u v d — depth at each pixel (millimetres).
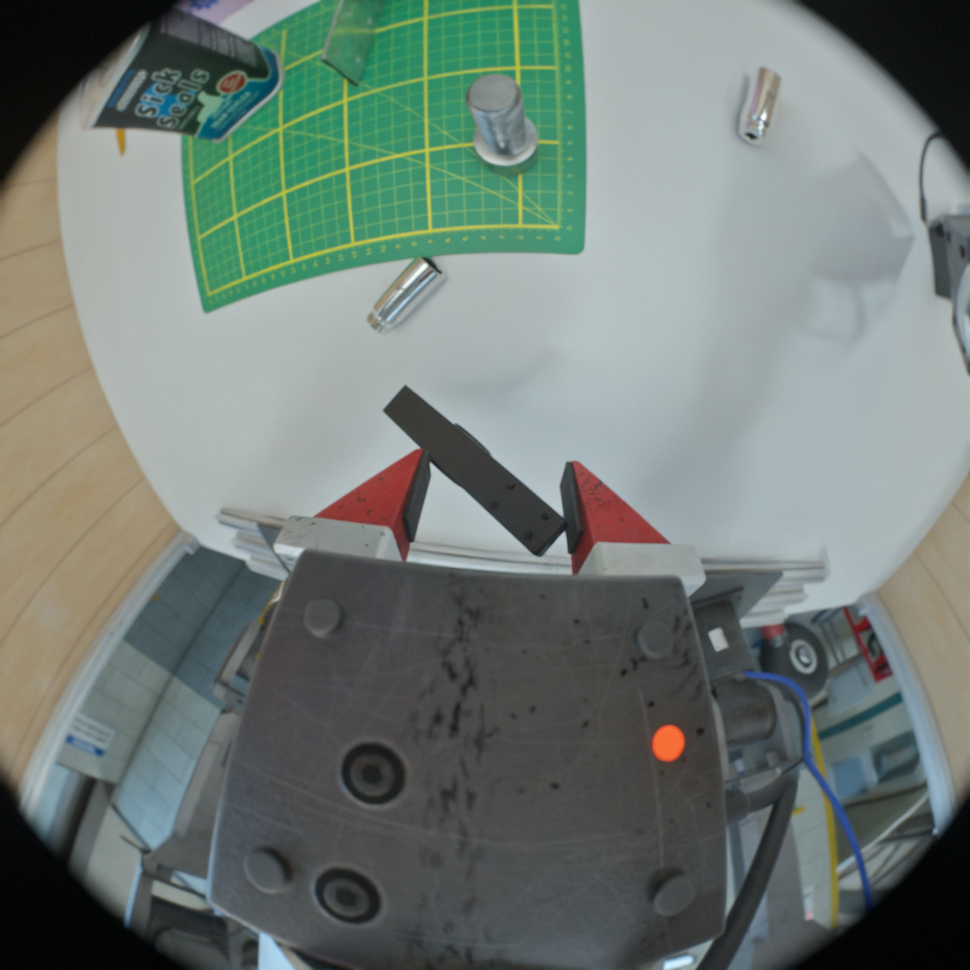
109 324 173
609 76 65
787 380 148
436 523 279
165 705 1080
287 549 64
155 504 367
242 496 310
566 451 215
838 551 229
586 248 134
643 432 196
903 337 89
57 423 166
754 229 100
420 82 76
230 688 174
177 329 182
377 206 127
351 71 63
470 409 206
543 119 89
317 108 82
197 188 103
